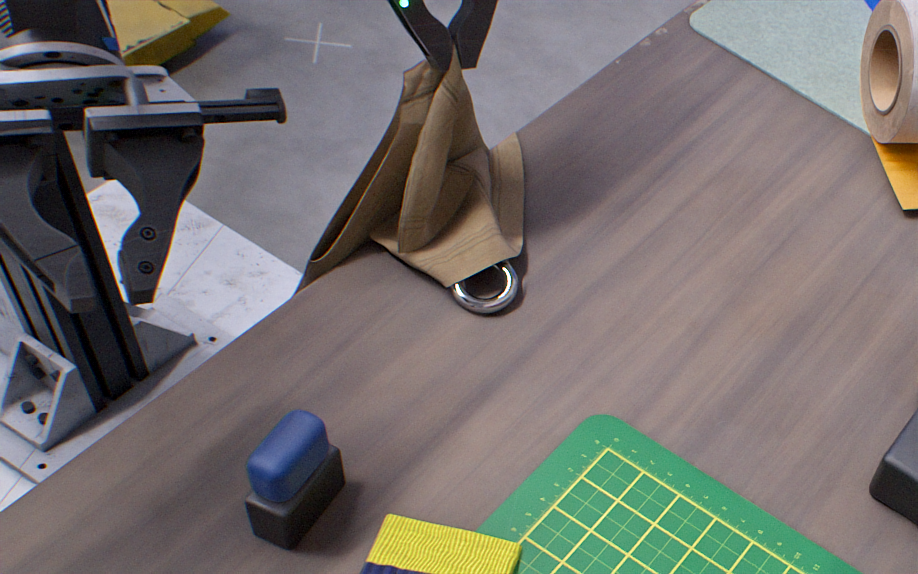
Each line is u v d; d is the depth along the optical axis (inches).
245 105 21.09
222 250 49.15
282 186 76.35
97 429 42.79
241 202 74.84
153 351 44.05
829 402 29.62
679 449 27.77
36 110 18.65
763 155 34.47
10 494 41.07
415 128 27.78
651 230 31.70
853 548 27.25
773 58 37.09
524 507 25.81
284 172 77.08
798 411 29.23
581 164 32.57
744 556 26.34
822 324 31.11
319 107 81.17
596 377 28.45
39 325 40.16
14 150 18.68
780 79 36.55
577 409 27.78
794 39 37.91
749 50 37.05
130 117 19.34
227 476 24.80
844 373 30.29
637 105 34.51
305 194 76.39
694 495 26.97
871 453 28.98
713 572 25.92
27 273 37.94
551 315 29.25
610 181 32.43
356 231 28.86
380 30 87.10
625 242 31.23
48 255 18.69
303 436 22.87
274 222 74.50
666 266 31.06
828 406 29.54
